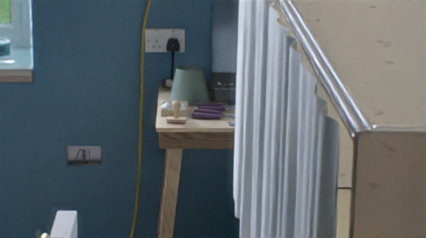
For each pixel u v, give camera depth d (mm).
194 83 3729
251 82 2294
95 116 4160
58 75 4112
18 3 4410
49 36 4070
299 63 1484
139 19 4060
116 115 4161
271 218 1754
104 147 4195
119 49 4090
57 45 4080
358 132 1126
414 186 1123
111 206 4263
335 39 2676
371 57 2697
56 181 4229
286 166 1555
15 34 4445
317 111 1260
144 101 4148
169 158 3551
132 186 4242
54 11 4044
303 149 1418
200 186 4248
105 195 4250
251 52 2279
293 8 1820
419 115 2730
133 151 4202
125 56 4098
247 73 2304
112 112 4157
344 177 2775
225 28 4077
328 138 1179
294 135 1520
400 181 1124
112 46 4086
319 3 2656
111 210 4267
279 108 1696
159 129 3482
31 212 4262
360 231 1144
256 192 2027
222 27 4076
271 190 1749
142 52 4065
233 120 3569
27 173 4217
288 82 1603
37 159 4202
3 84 4119
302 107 1413
